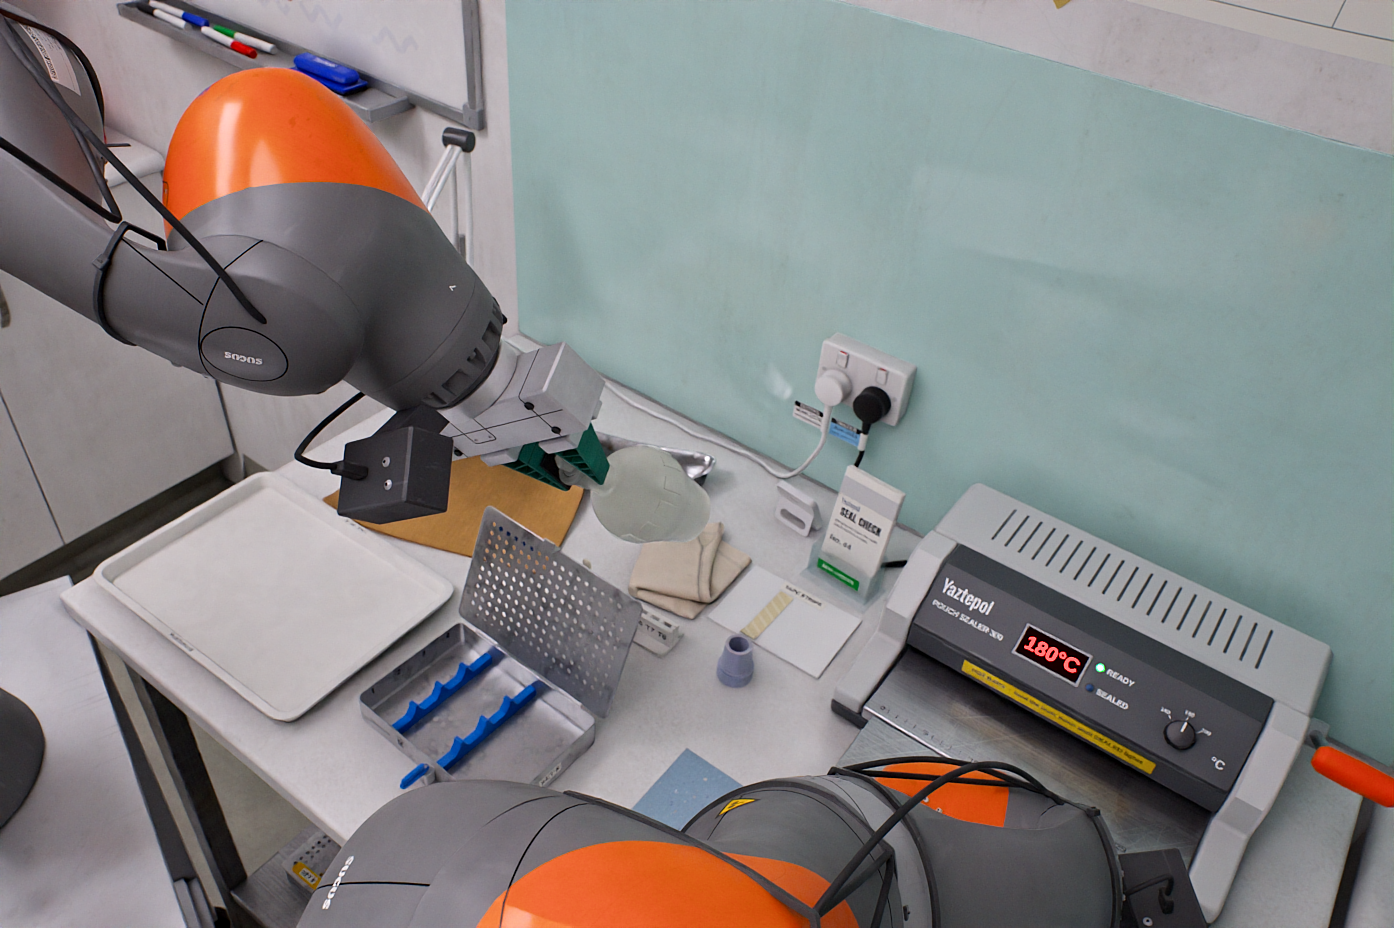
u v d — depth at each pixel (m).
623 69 1.302
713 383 1.476
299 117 0.559
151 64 1.940
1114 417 1.143
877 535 1.246
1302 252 0.955
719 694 1.161
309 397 2.210
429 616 1.214
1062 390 1.164
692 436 1.509
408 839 0.431
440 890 0.396
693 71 1.243
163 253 0.529
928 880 0.556
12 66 0.536
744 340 1.402
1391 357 0.955
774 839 0.481
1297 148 0.917
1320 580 1.097
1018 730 1.096
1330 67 0.880
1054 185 1.058
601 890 0.380
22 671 1.165
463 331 0.632
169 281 0.529
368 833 0.460
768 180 1.256
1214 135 0.950
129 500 2.362
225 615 1.188
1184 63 0.942
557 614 1.091
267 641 1.165
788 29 1.145
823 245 1.254
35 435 2.114
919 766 0.723
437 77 1.497
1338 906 1.164
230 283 0.521
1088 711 1.047
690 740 1.112
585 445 0.723
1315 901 1.028
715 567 1.299
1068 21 0.981
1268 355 1.017
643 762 1.087
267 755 1.061
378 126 1.643
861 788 0.597
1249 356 1.028
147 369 2.257
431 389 0.639
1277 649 1.071
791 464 1.464
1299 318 0.984
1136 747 1.030
